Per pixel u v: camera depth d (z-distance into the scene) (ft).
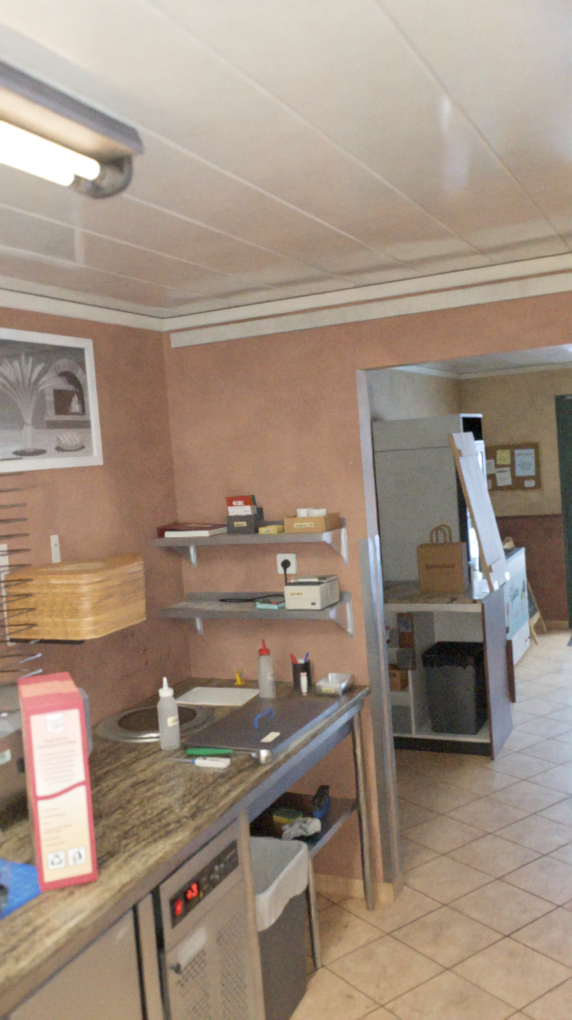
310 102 5.011
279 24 4.070
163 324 12.231
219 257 8.731
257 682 11.958
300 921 9.637
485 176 6.714
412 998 9.562
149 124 5.151
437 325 10.681
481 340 10.472
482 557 16.591
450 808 14.394
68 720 6.509
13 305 9.608
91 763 9.222
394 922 11.104
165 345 12.343
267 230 7.823
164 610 11.810
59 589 8.808
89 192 5.265
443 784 15.414
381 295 10.886
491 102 5.229
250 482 11.954
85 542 10.624
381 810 11.535
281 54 4.378
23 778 7.622
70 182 5.123
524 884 11.786
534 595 26.981
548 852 12.626
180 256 8.560
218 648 12.394
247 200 6.846
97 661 10.727
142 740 9.777
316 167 6.178
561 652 23.907
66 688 6.915
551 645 24.769
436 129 5.612
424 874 12.272
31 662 9.689
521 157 6.319
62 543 10.245
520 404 26.681
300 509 11.283
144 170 5.955
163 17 3.922
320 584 10.905
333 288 10.921
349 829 11.762
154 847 7.093
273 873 9.999
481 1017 9.158
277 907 9.037
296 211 7.270
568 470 26.343
